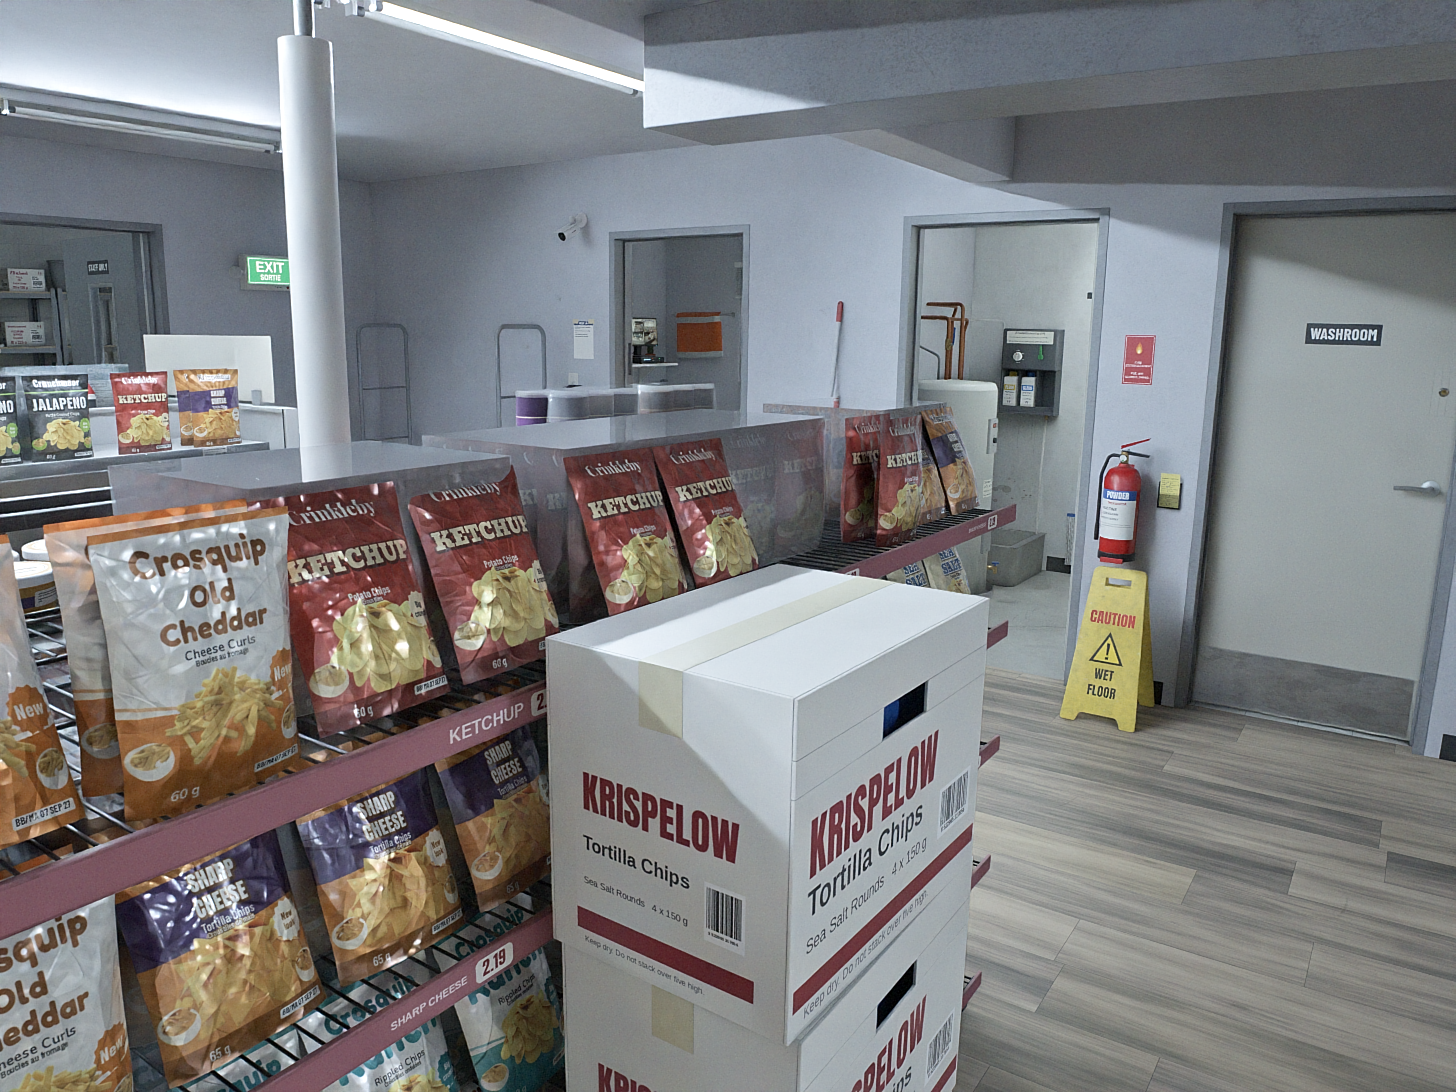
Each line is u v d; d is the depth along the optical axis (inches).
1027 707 171.24
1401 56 64.36
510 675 42.25
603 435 55.58
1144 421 167.50
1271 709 167.14
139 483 39.40
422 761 35.15
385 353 270.22
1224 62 67.75
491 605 40.90
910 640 38.31
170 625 28.71
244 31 127.00
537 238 234.41
